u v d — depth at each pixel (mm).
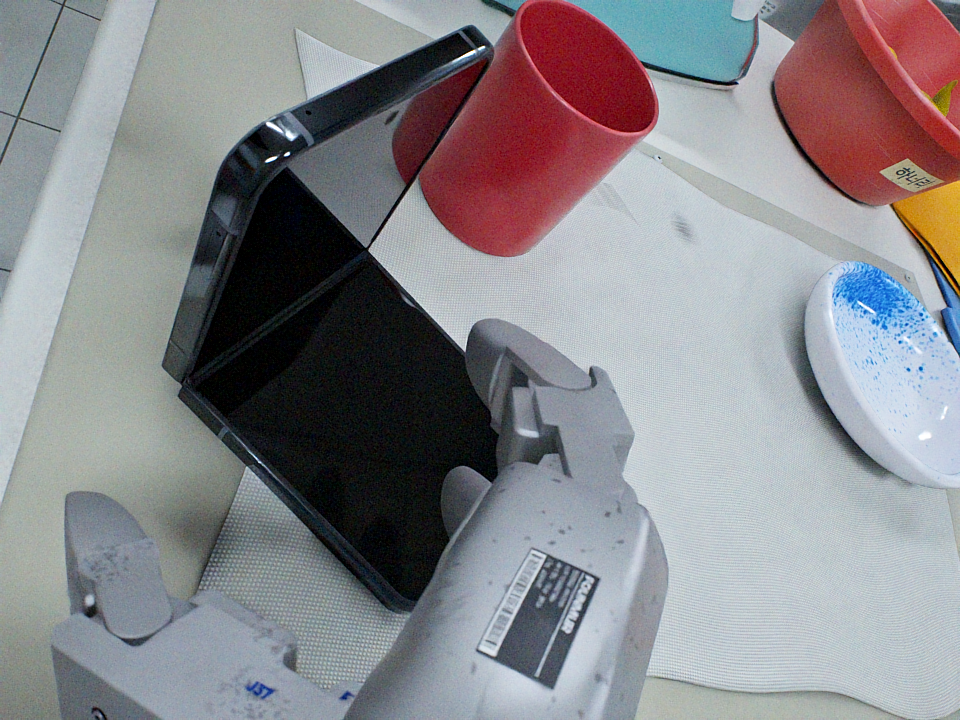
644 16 508
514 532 117
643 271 433
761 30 731
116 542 142
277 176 163
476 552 113
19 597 208
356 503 263
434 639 101
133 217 277
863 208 674
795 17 2119
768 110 655
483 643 99
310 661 241
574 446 147
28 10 1282
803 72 623
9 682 199
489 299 357
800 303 517
